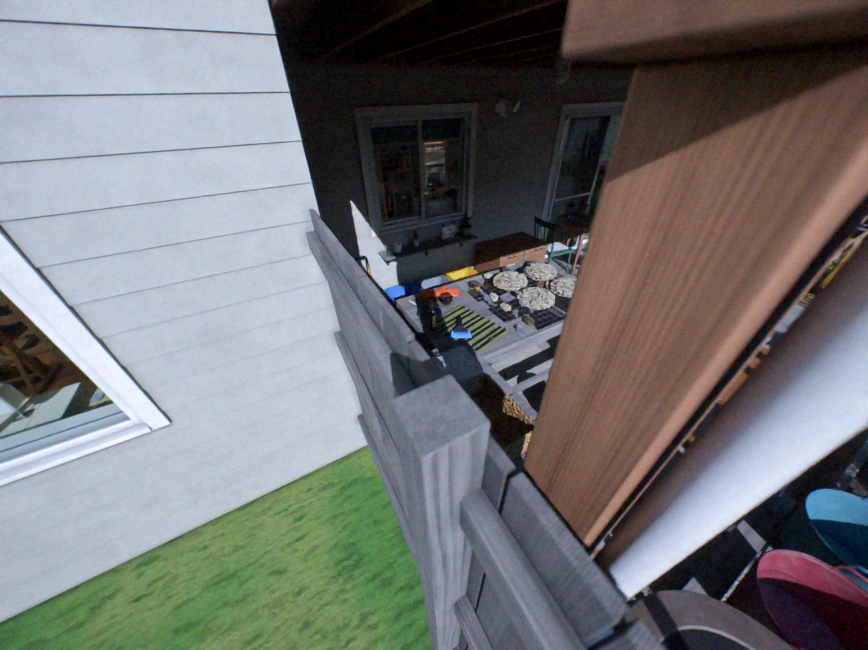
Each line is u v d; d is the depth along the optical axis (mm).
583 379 360
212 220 1141
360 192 2985
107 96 876
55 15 768
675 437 343
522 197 4024
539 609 328
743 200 194
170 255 1134
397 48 1897
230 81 979
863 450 1787
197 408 1494
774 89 170
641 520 401
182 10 861
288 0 911
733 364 278
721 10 126
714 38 133
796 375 225
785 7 112
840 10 103
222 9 896
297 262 1374
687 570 1666
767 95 172
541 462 496
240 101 1016
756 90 175
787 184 176
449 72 2825
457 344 1507
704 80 193
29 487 1304
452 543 499
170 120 959
